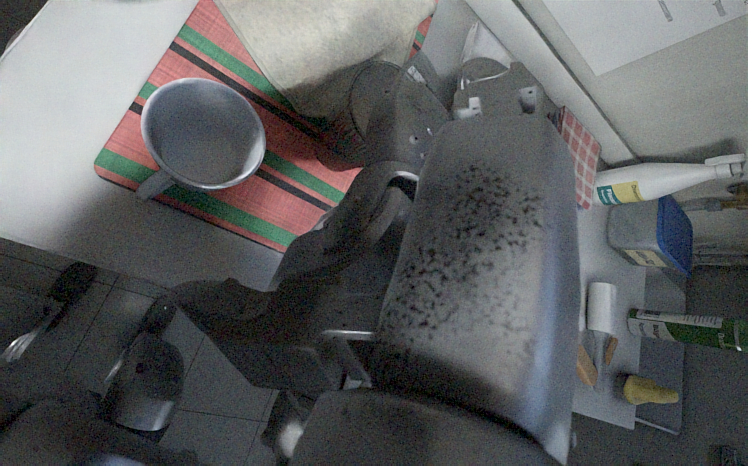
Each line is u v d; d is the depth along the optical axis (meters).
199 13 0.329
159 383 0.479
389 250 0.139
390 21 0.453
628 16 0.521
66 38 0.273
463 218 0.068
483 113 0.100
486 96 0.111
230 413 1.126
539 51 0.606
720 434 0.982
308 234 0.188
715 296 1.116
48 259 0.908
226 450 1.111
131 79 0.295
